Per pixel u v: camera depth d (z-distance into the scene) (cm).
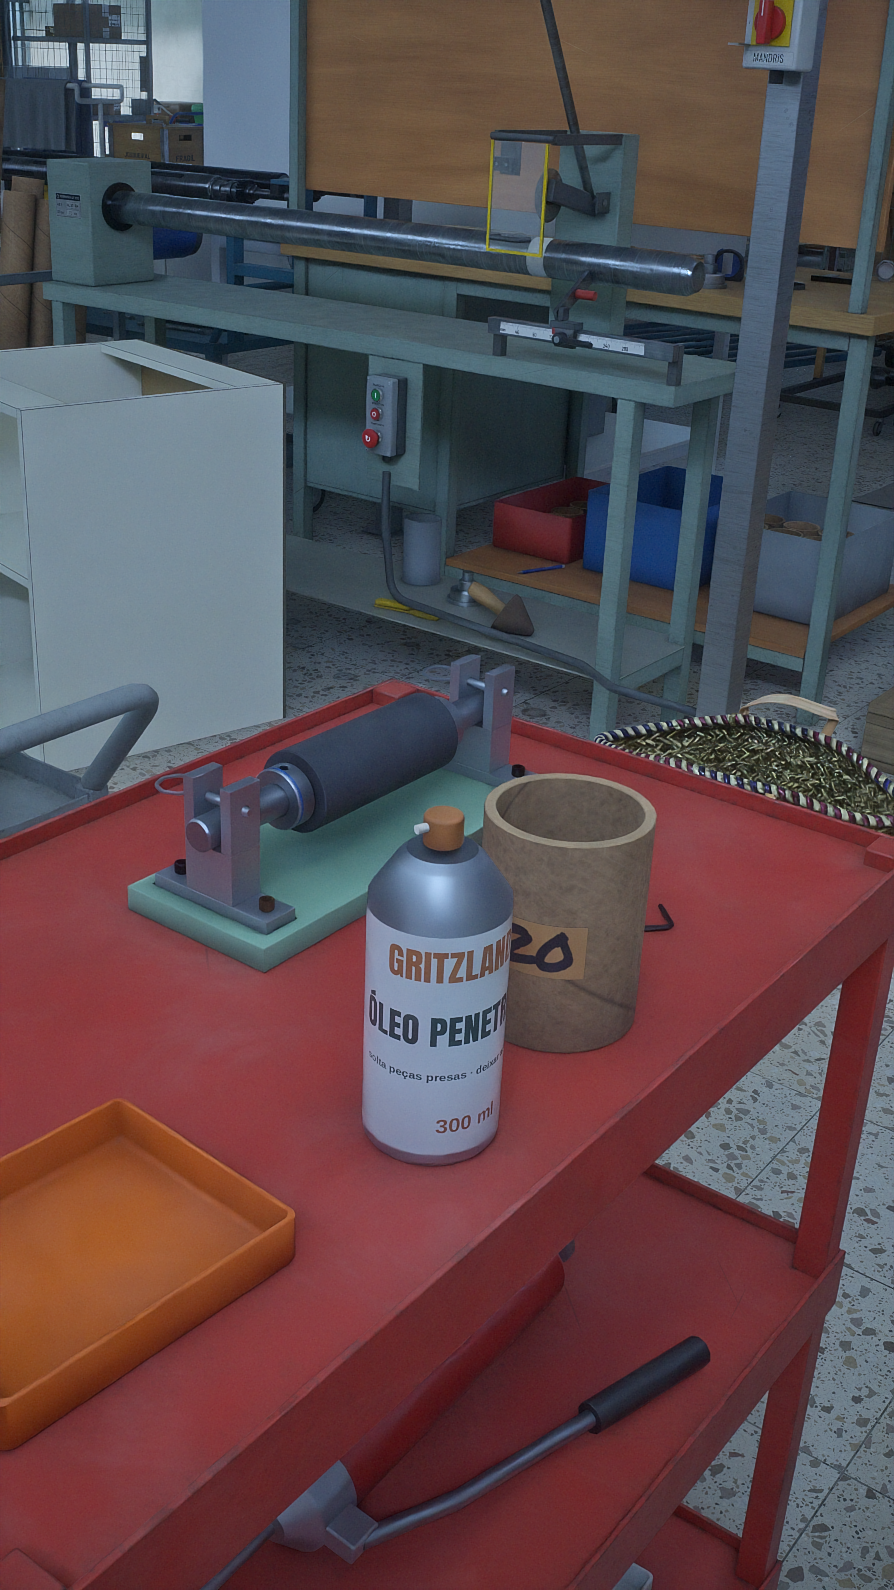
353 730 96.5
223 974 87.5
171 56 1647.5
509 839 78.1
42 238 417.4
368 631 398.8
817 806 239.2
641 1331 110.9
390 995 69.7
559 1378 106.5
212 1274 62.6
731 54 315.2
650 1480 99.0
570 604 382.3
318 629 398.5
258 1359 61.7
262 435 315.0
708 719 268.5
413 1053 70.3
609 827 84.4
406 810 103.8
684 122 325.9
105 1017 83.0
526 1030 81.7
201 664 325.6
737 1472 163.2
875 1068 231.9
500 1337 104.8
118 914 93.0
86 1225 67.8
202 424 305.5
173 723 326.4
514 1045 82.4
